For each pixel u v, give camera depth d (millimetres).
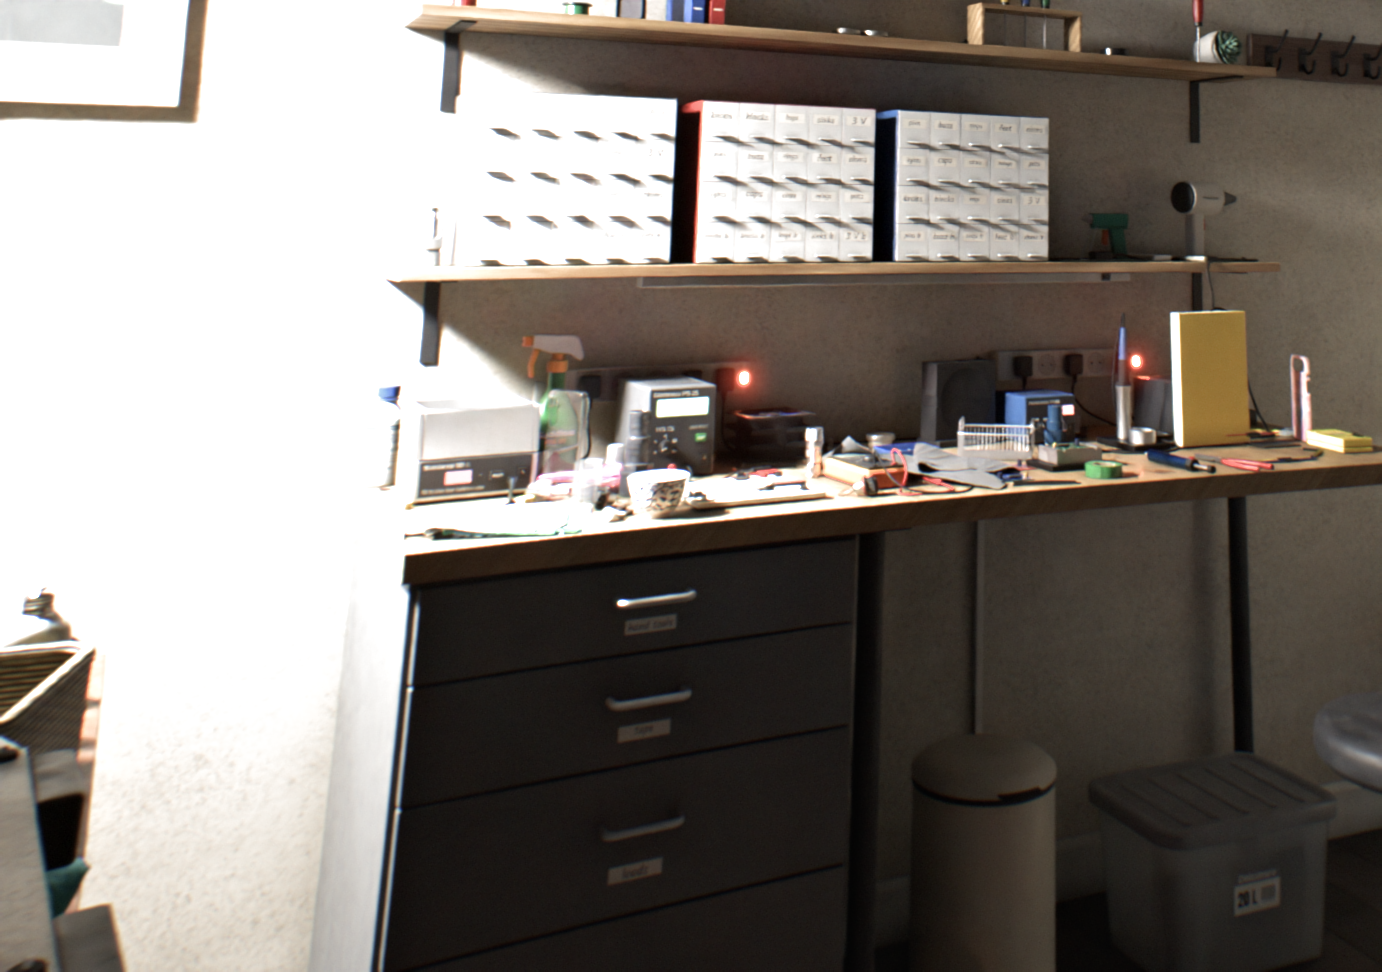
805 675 2145
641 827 1984
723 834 2065
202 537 2324
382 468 2374
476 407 2275
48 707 1375
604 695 2012
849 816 2752
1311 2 3542
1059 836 2948
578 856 1975
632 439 2283
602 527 2048
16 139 2275
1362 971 2693
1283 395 3350
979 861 2459
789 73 2873
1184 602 3154
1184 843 2598
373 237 2484
